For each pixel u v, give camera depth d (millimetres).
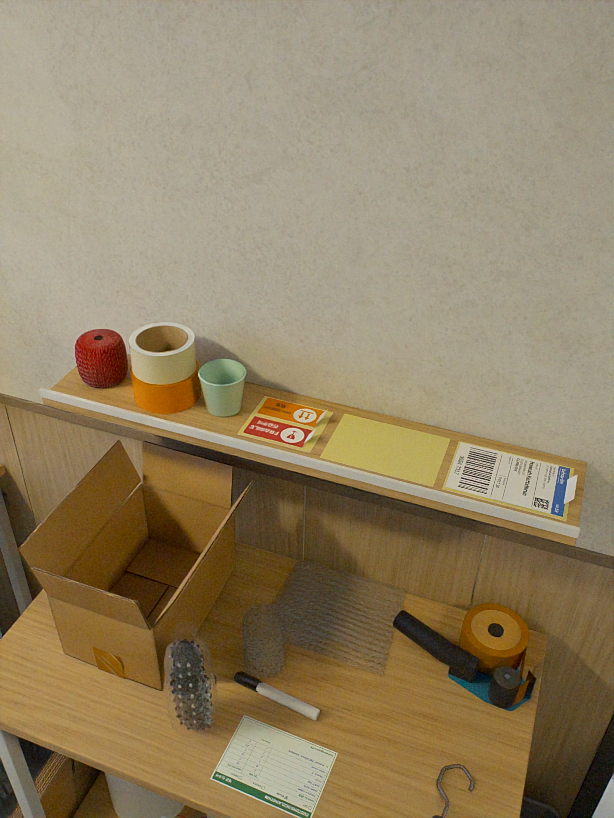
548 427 1060
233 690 1179
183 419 1128
